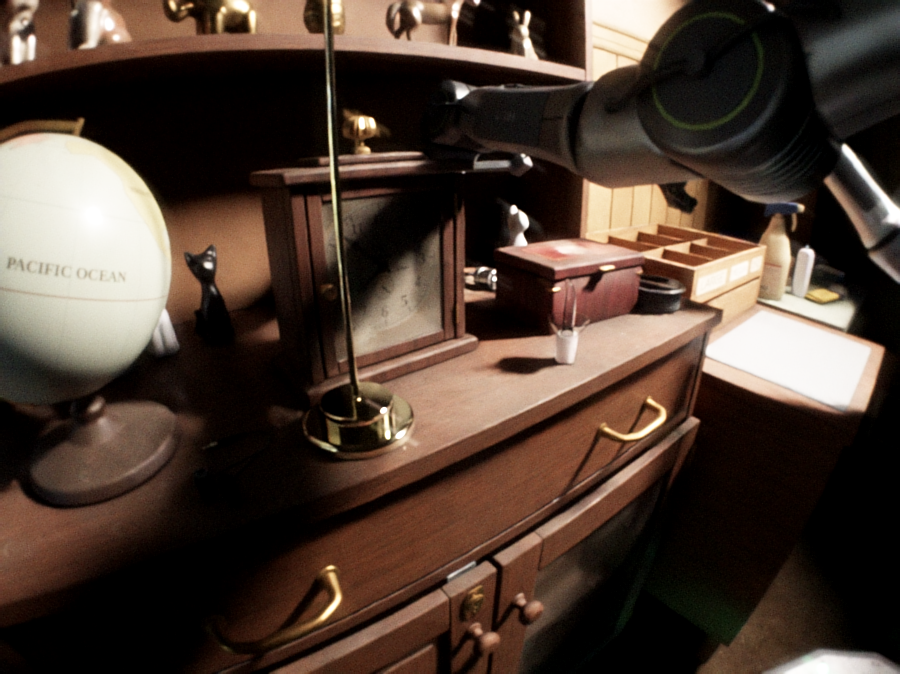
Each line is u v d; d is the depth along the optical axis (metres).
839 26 0.132
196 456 0.322
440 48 0.504
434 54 0.502
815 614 0.882
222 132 0.535
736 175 0.212
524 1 0.694
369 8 0.582
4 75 0.255
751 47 0.167
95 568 0.213
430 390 0.416
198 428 0.357
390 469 0.316
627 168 0.277
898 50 0.115
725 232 1.439
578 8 0.617
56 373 0.218
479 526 0.422
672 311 0.589
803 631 0.847
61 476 0.262
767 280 0.998
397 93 0.658
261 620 0.304
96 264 0.216
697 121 0.199
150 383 0.428
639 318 0.572
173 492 0.283
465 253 0.838
